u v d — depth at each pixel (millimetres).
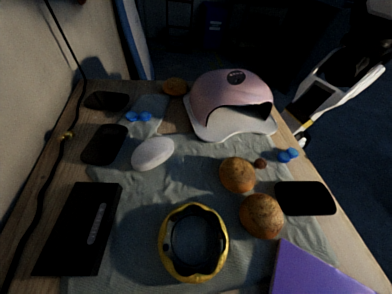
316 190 318
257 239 271
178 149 365
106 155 320
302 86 662
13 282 210
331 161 1482
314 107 677
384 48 492
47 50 362
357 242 287
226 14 2301
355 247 282
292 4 1705
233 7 2499
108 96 426
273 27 2269
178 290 222
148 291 218
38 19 340
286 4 2567
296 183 325
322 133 1706
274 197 320
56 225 232
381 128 1873
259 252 260
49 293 208
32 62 319
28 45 311
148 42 2586
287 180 346
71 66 453
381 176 1440
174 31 2637
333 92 615
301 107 710
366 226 1148
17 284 210
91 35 591
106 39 747
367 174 1436
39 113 330
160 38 2687
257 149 390
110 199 259
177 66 2224
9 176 262
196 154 360
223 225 260
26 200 270
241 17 2618
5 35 266
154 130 393
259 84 384
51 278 216
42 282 213
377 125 1900
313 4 1593
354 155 1561
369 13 476
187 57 2419
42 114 338
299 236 280
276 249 262
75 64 474
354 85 571
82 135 362
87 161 312
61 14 419
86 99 417
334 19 1477
